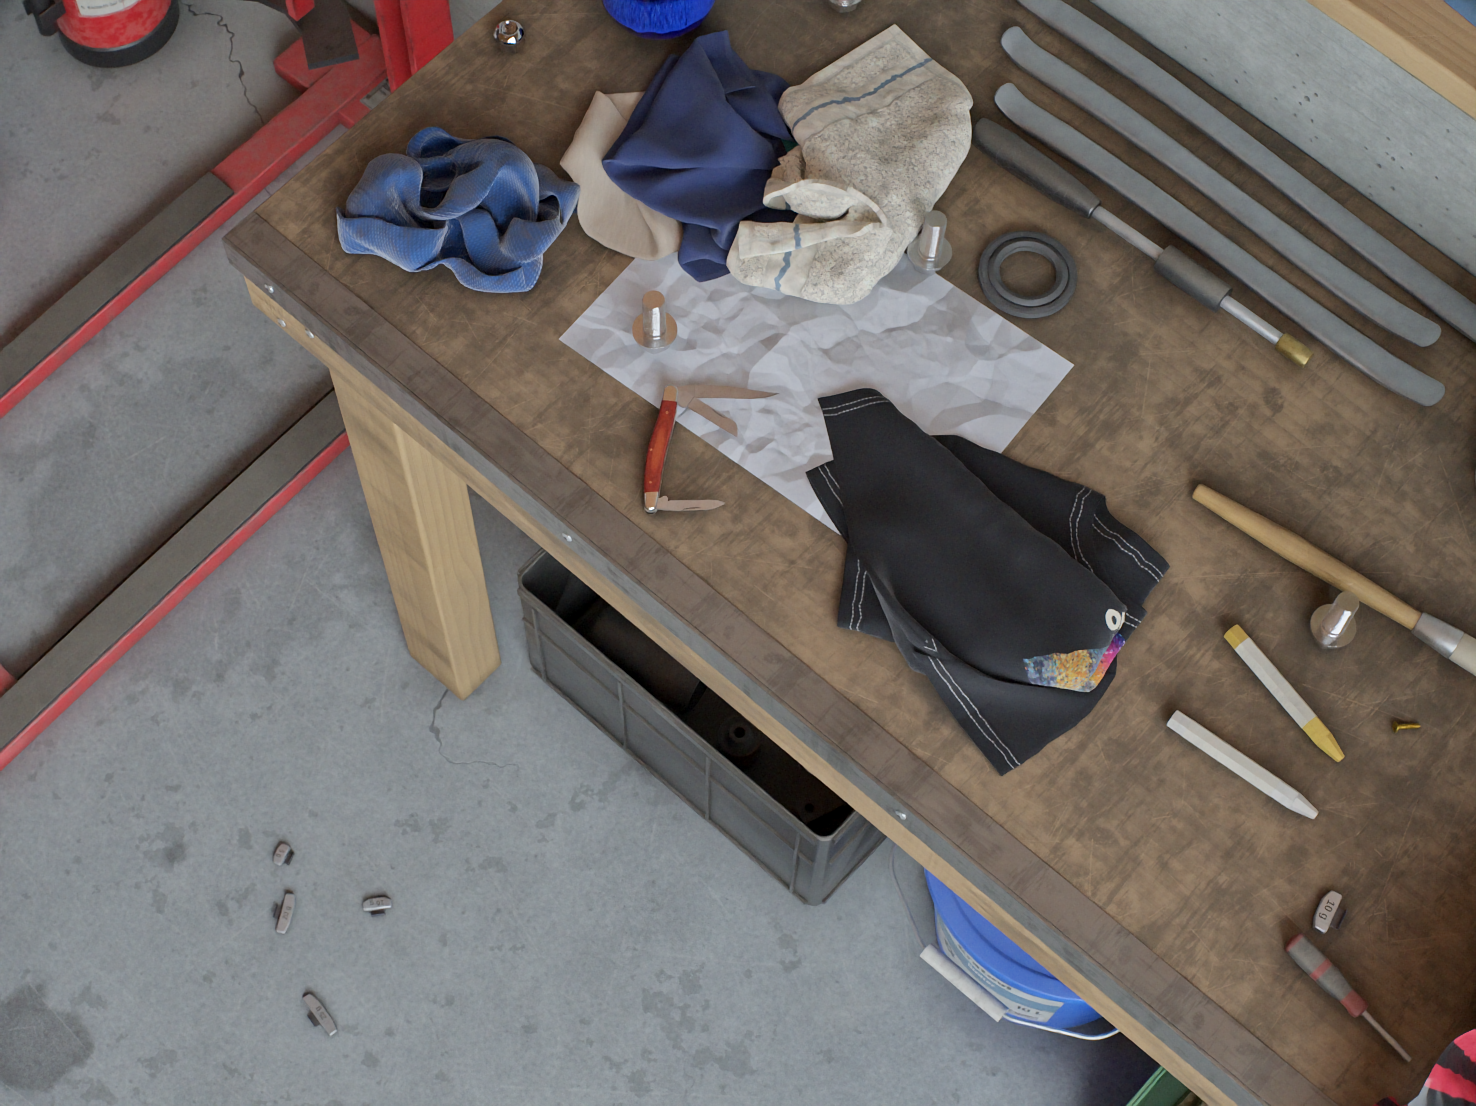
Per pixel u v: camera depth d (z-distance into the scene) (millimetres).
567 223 1724
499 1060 2342
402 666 2506
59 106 2790
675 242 1706
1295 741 1568
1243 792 1554
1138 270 1710
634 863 2422
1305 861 1535
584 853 2426
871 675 1586
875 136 1726
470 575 2268
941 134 1717
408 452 1976
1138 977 1504
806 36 1791
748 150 1716
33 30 2836
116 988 2368
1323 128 1718
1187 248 1718
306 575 2547
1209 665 1589
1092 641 1564
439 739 2474
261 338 2662
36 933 2390
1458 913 1521
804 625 1600
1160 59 1785
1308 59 1672
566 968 2379
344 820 2439
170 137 2770
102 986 2368
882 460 1638
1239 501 1637
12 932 2390
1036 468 1645
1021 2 1798
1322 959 1493
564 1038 2351
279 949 2385
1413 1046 1486
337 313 1693
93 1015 2357
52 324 2629
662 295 1635
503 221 1707
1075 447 1653
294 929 2393
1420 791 1554
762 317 1693
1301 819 1546
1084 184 1739
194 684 2497
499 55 1784
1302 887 1528
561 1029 2354
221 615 2529
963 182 1739
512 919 2398
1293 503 1637
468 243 1698
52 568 2550
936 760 1563
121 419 2622
